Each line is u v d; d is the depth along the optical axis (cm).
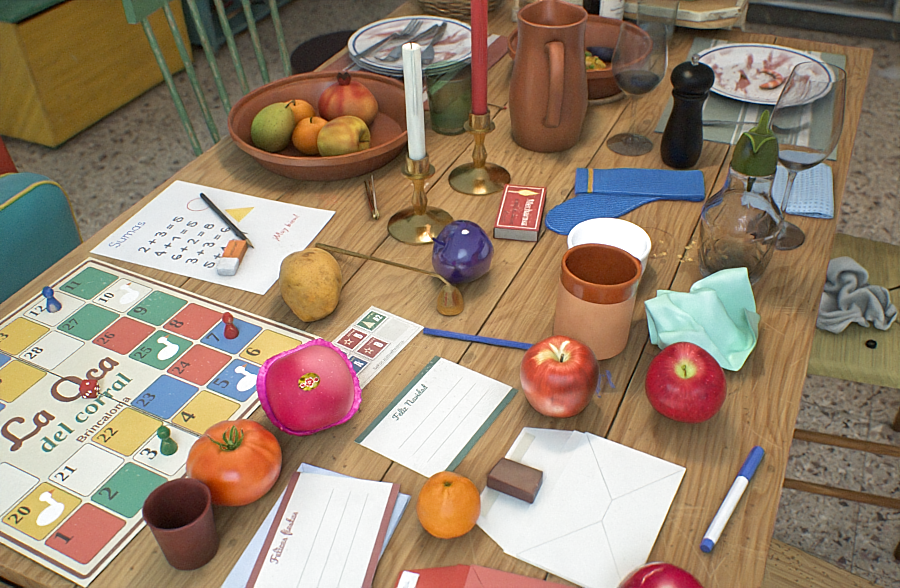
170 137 293.5
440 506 75.4
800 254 110.3
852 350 140.7
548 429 87.9
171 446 85.7
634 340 98.2
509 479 80.9
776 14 355.8
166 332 100.4
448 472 78.3
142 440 87.6
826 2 345.8
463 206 120.4
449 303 101.3
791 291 104.5
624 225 108.6
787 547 111.6
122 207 260.2
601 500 80.5
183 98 316.3
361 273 108.9
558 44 118.9
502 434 87.6
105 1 289.3
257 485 78.4
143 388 93.4
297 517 79.5
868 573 159.3
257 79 327.6
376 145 132.7
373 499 80.8
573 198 120.6
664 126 136.6
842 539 165.1
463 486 76.6
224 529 79.3
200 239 115.2
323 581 74.2
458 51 155.2
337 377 83.9
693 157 125.3
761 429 87.5
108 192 266.9
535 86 124.6
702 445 86.0
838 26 348.7
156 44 161.3
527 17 126.0
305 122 129.1
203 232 116.4
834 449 182.3
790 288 105.0
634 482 82.1
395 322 101.3
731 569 75.1
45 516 80.5
